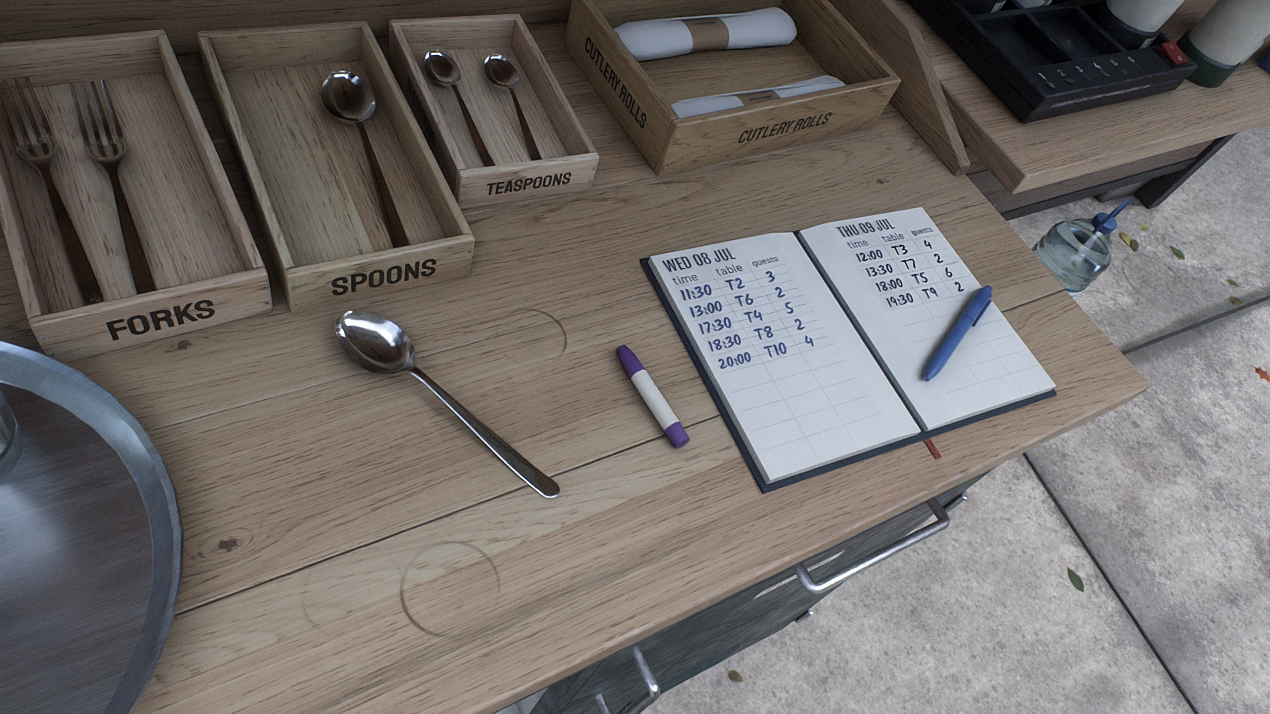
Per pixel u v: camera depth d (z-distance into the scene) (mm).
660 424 596
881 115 889
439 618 490
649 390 601
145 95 641
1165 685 1670
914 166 853
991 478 1849
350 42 704
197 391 529
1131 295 2337
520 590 511
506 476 550
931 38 1043
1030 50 1039
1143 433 2047
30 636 431
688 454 595
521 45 761
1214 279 2477
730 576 551
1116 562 1808
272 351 558
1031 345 749
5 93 609
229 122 606
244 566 479
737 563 558
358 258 565
